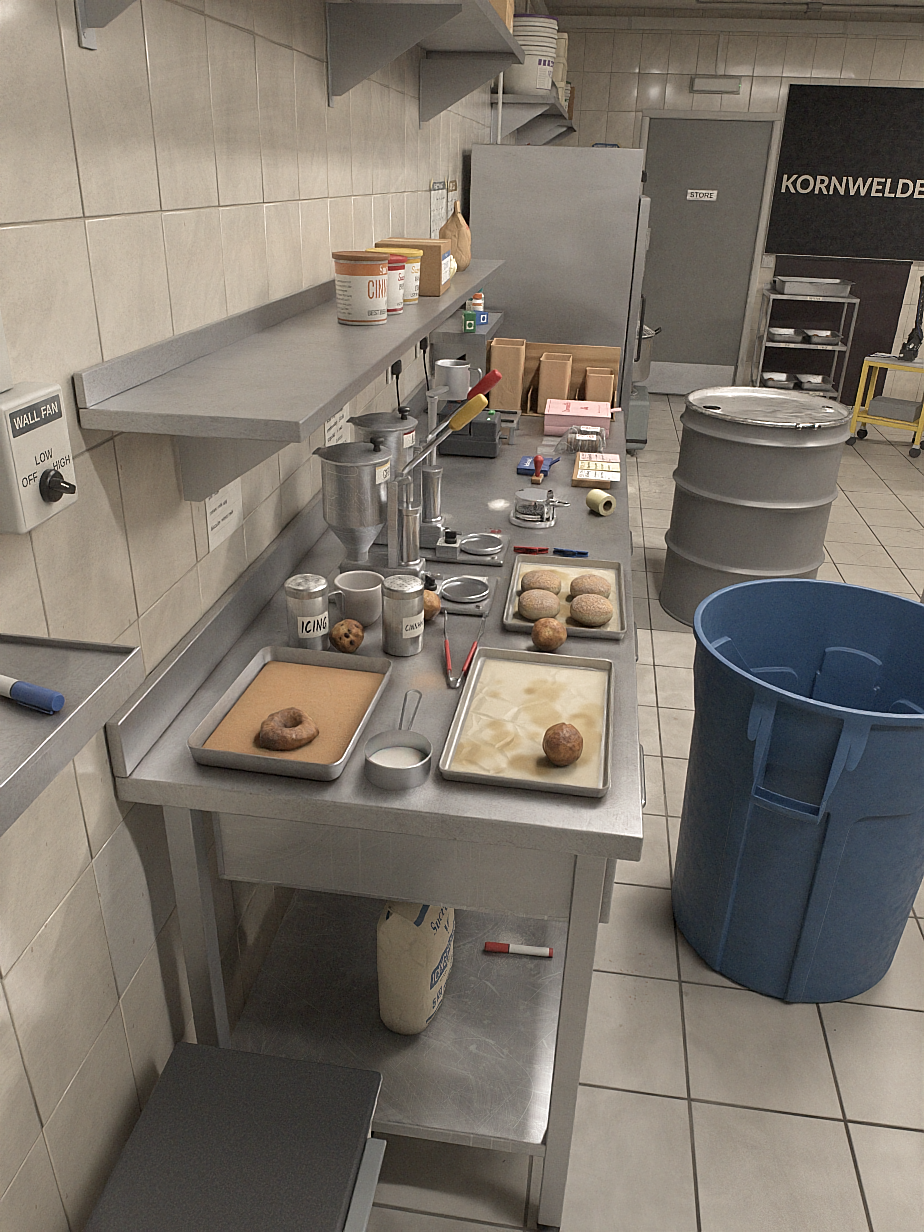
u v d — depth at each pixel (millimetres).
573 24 6586
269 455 1309
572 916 1244
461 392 2420
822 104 6593
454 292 2152
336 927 1869
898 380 7338
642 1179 1655
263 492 1705
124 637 1224
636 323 3741
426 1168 1663
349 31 1826
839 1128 1755
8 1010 1028
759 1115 1776
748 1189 1642
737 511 3430
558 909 1300
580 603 1644
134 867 1310
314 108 1794
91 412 1053
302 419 1034
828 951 1938
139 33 1118
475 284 2330
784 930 1937
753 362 7286
